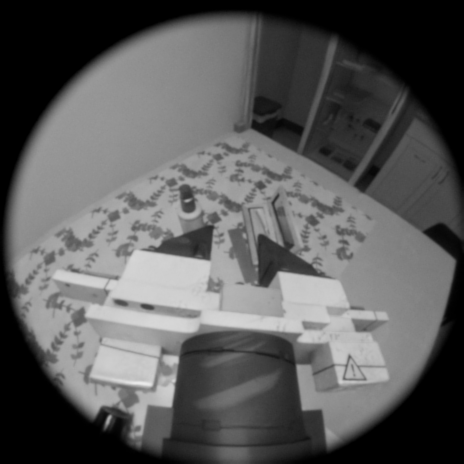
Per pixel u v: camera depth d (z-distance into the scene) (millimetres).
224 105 774
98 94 446
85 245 546
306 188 720
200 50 552
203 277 106
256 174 745
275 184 721
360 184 1948
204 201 658
